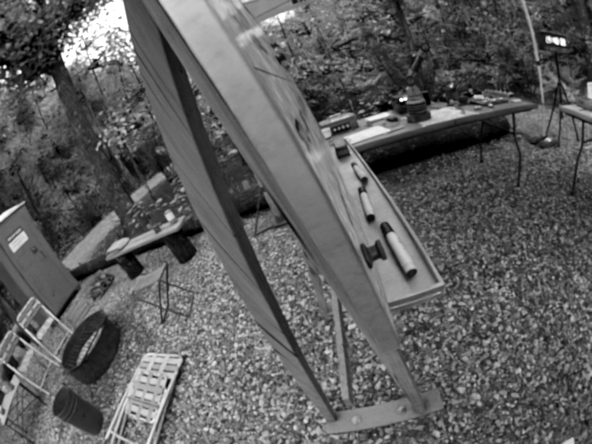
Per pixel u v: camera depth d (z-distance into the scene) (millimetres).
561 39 968
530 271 981
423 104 1339
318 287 1253
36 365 1825
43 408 1120
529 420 443
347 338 1222
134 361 1542
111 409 1137
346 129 1753
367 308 186
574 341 539
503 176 1738
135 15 150
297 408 975
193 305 1931
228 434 922
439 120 1303
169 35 142
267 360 1271
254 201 2896
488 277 1112
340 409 900
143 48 174
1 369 1462
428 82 3964
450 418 663
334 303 831
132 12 147
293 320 1460
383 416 787
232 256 320
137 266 2855
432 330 1050
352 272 164
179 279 2375
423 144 2430
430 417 709
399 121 1545
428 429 673
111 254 2622
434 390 785
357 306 184
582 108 764
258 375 1194
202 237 3014
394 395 869
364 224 451
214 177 272
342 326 777
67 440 828
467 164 2138
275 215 2465
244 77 99
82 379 1347
